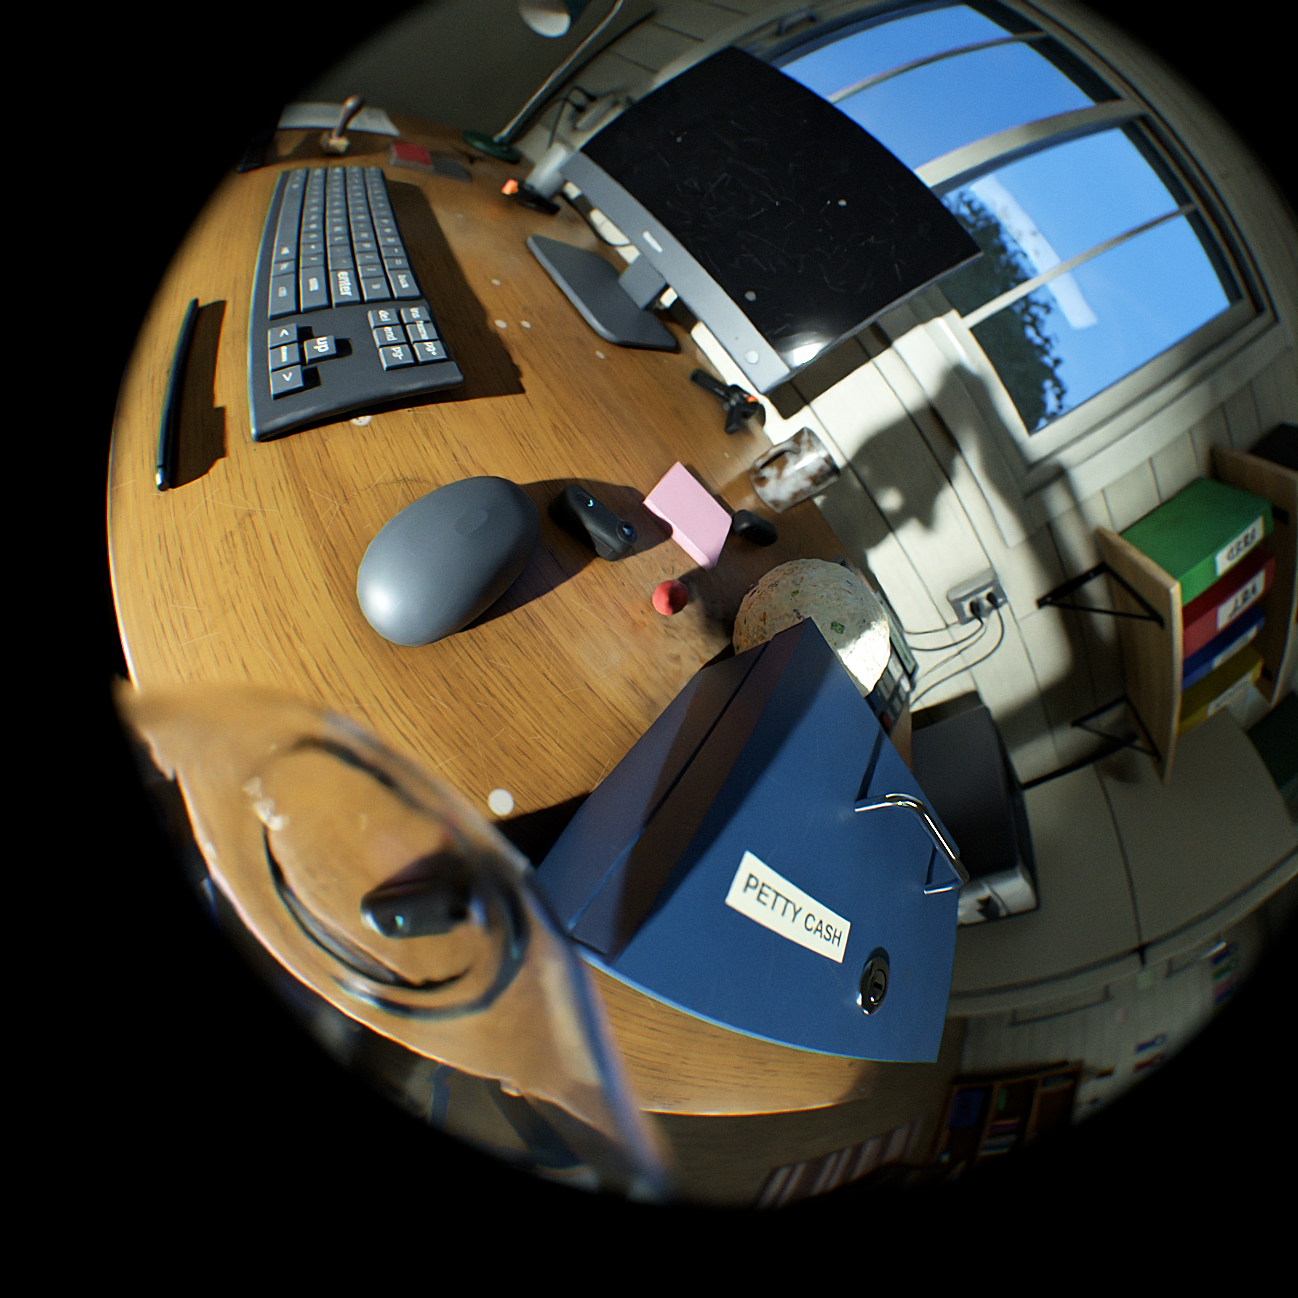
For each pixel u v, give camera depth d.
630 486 0.282
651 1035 0.079
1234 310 0.231
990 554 0.650
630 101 0.413
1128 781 0.550
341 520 0.102
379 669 0.098
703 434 0.435
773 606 0.236
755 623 0.240
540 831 0.119
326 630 0.084
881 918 0.117
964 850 0.416
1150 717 0.492
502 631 0.153
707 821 0.090
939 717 0.835
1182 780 0.415
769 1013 0.058
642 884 0.073
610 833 0.104
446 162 0.221
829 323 0.373
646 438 0.332
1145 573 0.397
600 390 0.308
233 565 0.051
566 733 0.155
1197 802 0.338
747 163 0.301
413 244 0.168
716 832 0.090
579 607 0.197
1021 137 0.281
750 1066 0.084
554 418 0.246
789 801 0.119
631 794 0.125
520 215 0.331
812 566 0.259
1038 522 0.581
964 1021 1.135
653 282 0.426
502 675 0.144
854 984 0.083
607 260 0.487
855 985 0.083
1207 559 0.302
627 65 0.348
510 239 0.290
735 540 0.372
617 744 0.173
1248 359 0.240
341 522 0.102
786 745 0.135
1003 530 0.608
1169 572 0.359
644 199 0.336
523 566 0.159
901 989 0.095
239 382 0.052
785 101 0.247
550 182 0.392
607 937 0.057
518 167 0.402
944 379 0.541
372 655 0.098
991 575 0.638
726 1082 0.070
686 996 0.051
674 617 0.254
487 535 0.134
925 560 0.697
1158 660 0.416
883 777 0.183
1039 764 0.806
